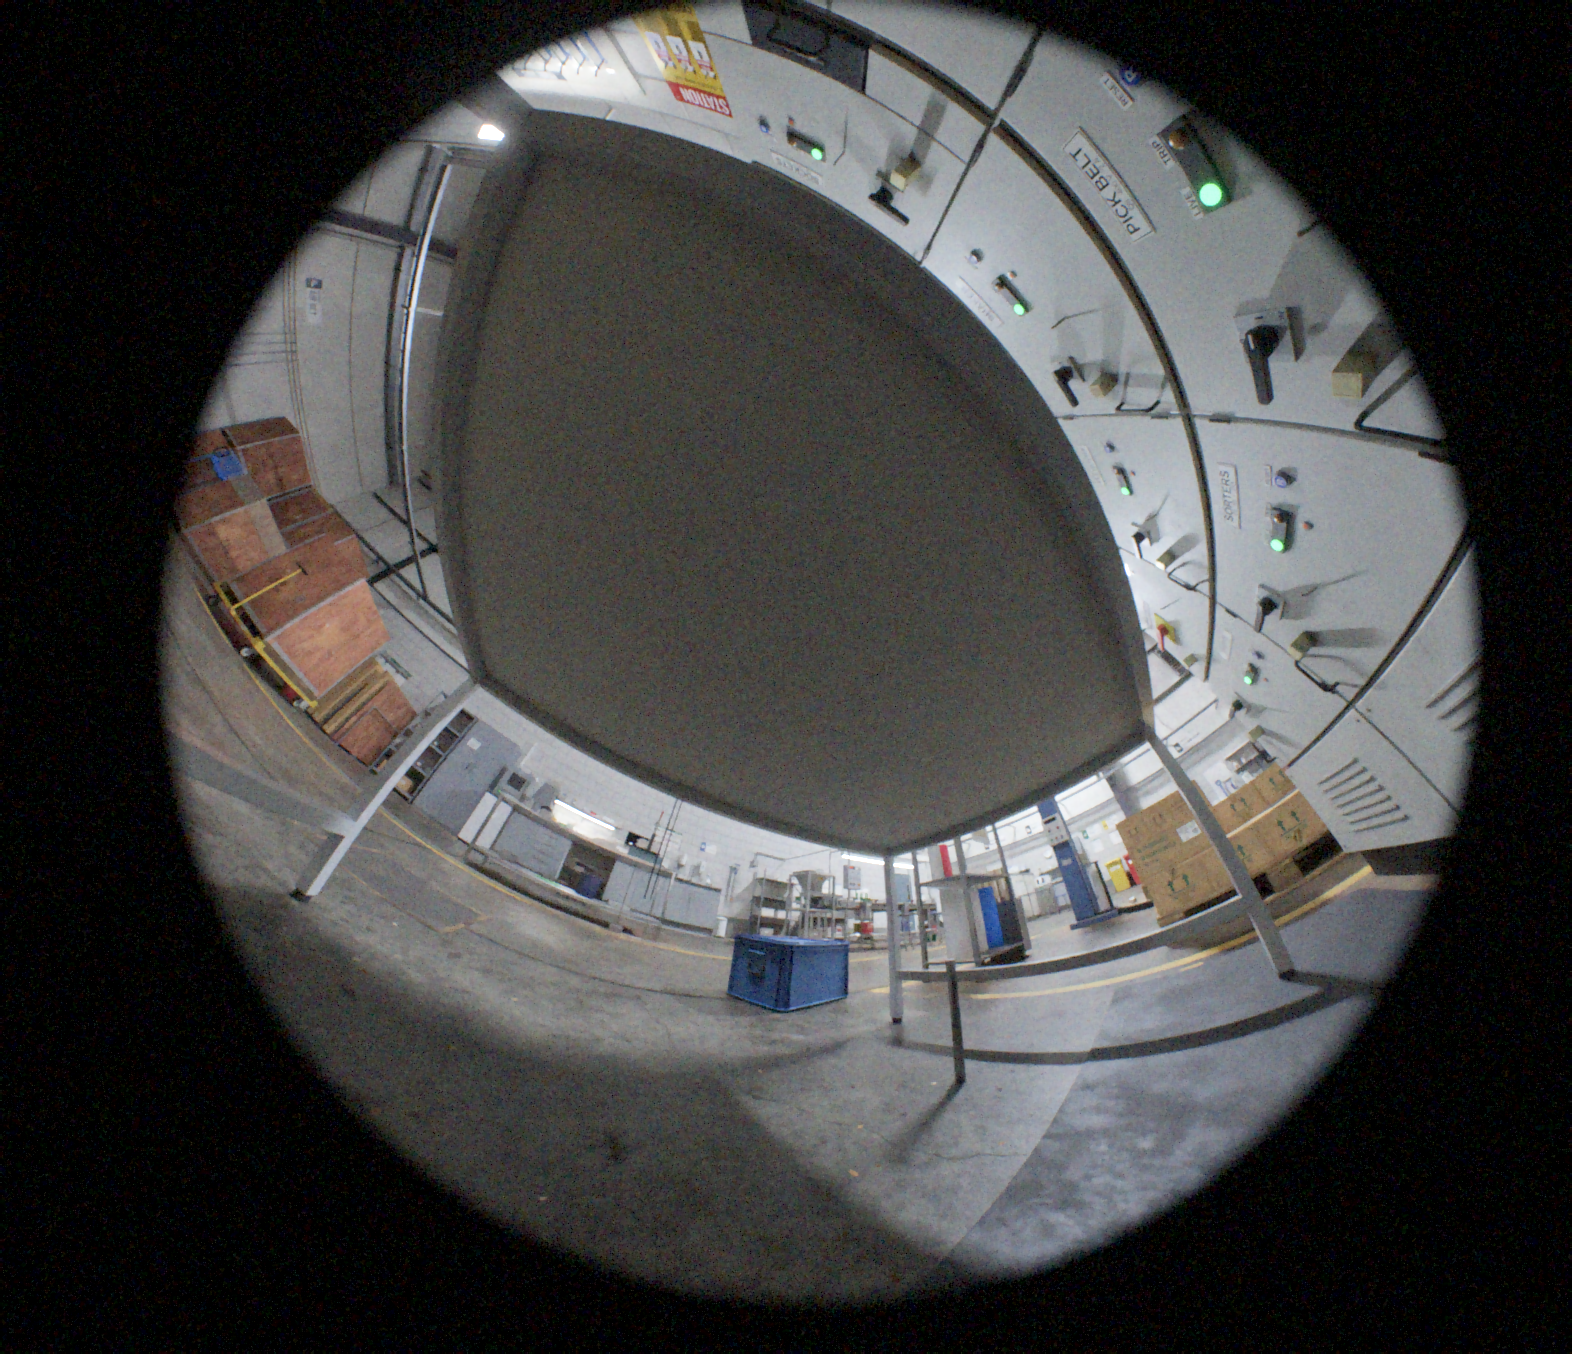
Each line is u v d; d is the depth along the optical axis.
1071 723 0.575
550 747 4.150
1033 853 6.791
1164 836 0.718
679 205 0.096
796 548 0.366
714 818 5.562
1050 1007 0.428
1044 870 6.096
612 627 0.460
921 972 0.690
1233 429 0.148
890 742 0.623
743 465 0.301
